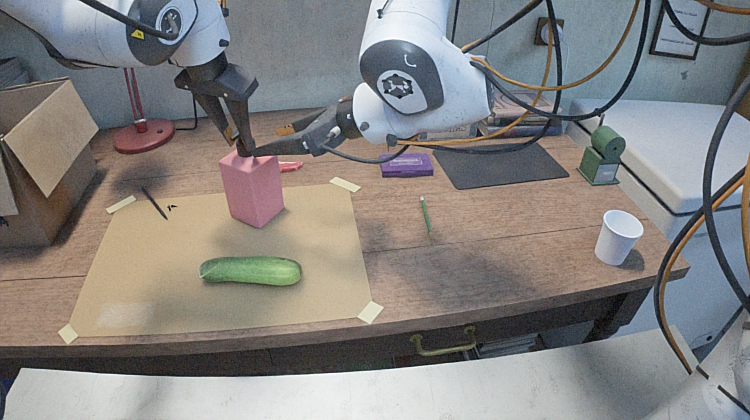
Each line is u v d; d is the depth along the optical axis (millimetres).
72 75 981
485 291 668
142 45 379
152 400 530
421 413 546
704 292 1139
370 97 538
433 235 773
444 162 971
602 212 845
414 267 708
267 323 603
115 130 1084
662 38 1227
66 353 547
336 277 682
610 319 820
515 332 791
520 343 1031
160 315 599
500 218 818
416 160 946
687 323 1250
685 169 910
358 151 1003
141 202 821
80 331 558
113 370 659
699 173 900
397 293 661
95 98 1039
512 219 817
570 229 801
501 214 828
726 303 1250
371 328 620
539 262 723
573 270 708
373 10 463
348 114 572
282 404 548
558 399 558
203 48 495
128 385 543
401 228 786
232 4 981
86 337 552
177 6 397
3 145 563
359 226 787
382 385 579
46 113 678
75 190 805
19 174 607
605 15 1163
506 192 889
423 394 569
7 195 585
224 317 607
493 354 1023
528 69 1243
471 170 948
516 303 652
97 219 773
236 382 569
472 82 467
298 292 654
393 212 823
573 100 1210
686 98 1414
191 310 612
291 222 788
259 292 650
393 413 545
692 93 1404
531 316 763
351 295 653
